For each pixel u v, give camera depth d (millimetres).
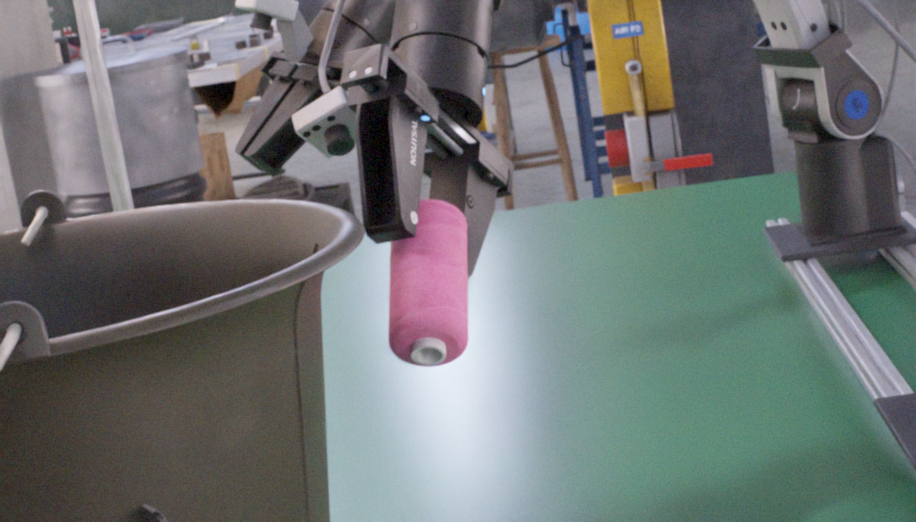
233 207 960
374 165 959
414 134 958
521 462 1180
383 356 1506
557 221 1964
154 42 6254
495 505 1107
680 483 1094
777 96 1578
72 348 692
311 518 831
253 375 772
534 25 3722
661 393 1283
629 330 1467
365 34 1348
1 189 3415
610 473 1132
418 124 964
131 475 740
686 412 1230
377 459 1233
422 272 927
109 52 6112
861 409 1176
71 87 3298
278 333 785
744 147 3649
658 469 1125
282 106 1345
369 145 958
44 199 990
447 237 945
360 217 6347
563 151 5664
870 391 1189
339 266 1904
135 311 980
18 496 730
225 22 6693
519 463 1179
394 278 937
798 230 1601
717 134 3646
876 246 1525
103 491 737
